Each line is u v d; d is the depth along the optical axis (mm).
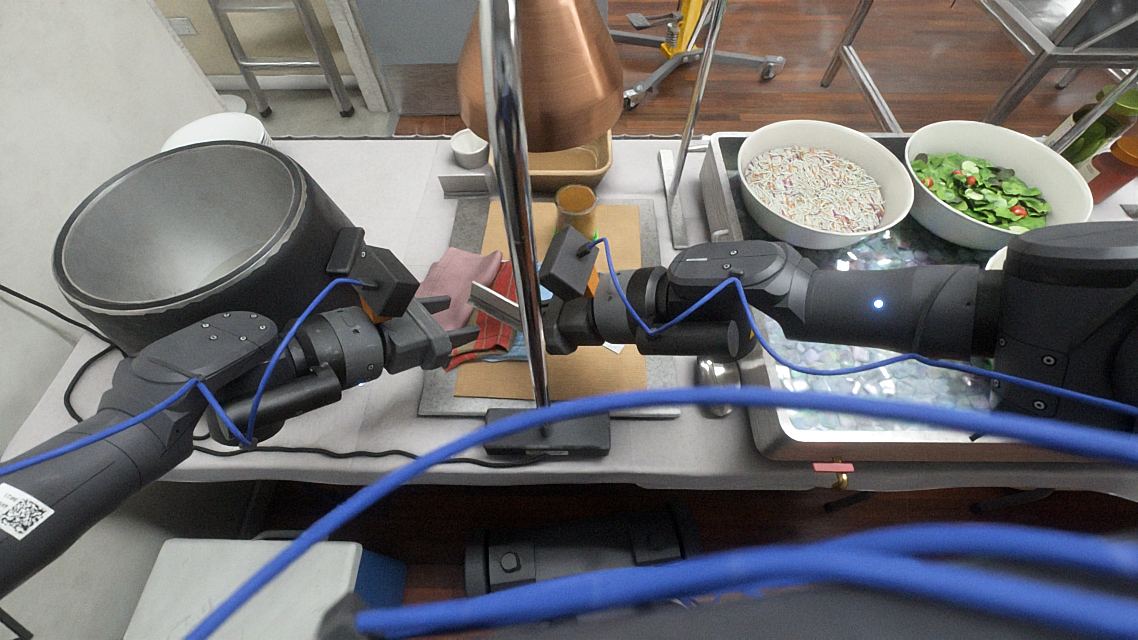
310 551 902
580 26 384
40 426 694
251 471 678
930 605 60
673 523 1221
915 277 333
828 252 803
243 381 398
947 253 800
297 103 2383
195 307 487
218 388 364
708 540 1272
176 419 336
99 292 538
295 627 836
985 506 1259
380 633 128
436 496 1340
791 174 799
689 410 699
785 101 2352
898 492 1334
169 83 1005
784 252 398
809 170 804
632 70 2515
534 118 407
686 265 439
